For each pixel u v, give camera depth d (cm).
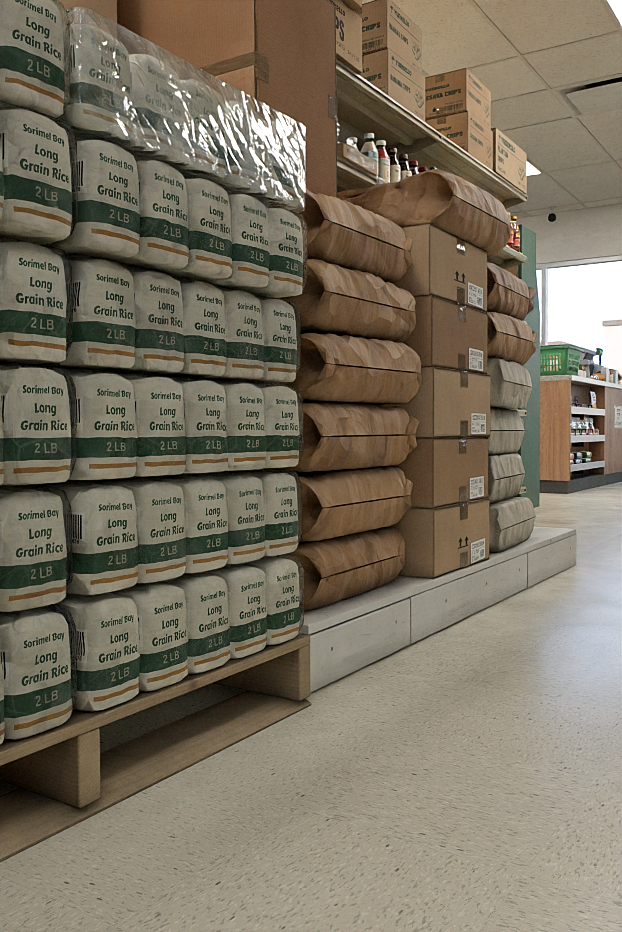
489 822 102.6
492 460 240.3
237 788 112.9
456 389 207.5
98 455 106.1
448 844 97.2
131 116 108.2
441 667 170.6
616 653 180.4
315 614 160.7
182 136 116.4
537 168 748.0
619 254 869.0
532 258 514.0
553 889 87.4
